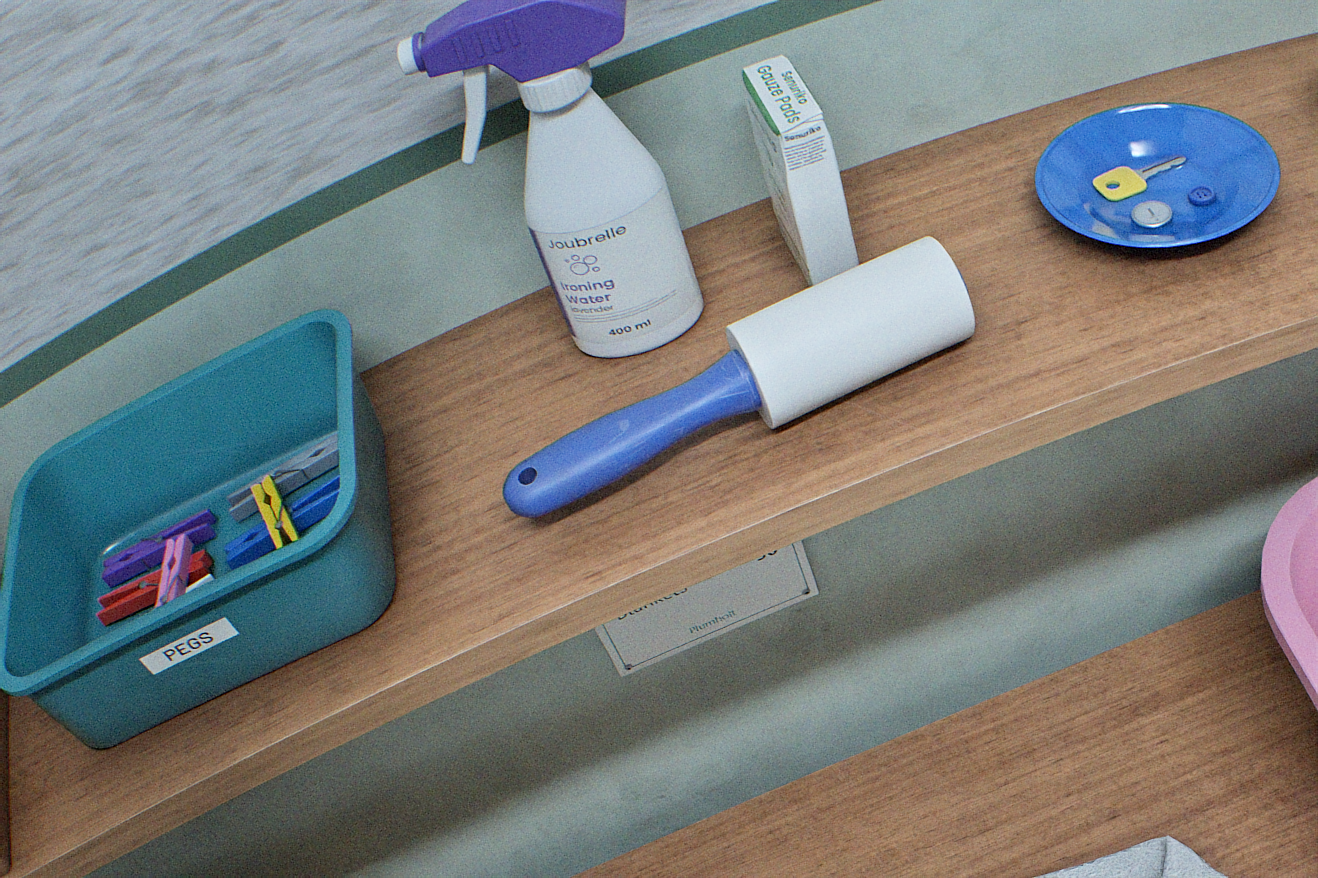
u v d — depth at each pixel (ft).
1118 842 3.699
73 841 1.900
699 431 2.217
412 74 1.948
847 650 3.651
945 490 3.350
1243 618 4.005
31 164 1.659
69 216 1.772
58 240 1.791
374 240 2.152
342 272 2.166
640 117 2.232
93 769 1.963
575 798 3.612
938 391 2.233
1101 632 4.073
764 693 3.636
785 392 2.106
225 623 1.889
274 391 2.134
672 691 3.468
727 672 3.508
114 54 1.614
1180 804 3.744
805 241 2.236
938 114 2.510
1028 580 3.751
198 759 1.964
